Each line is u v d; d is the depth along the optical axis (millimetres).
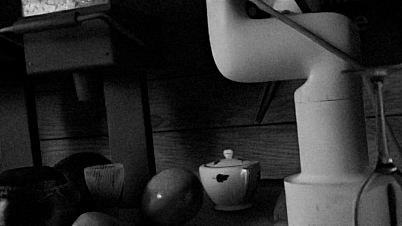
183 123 1109
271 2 919
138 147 990
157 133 1132
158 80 1122
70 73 886
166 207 738
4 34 829
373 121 983
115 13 820
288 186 617
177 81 1108
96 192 762
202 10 1081
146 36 916
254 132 1061
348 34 593
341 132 590
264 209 871
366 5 966
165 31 1110
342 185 570
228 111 1075
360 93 604
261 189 1059
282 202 793
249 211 866
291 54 594
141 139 987
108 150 1174
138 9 906
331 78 589
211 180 866
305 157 615
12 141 1085
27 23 787
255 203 927
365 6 967
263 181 1082
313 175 606
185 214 747
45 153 1231
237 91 1066
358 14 971
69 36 829
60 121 1210
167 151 1127
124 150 1000
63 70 839
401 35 949
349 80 591
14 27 795
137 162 992
